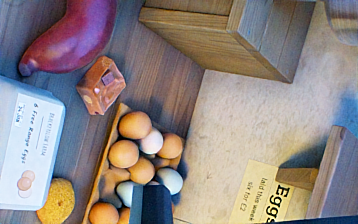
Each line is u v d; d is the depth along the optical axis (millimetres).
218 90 1044
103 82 792
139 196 152
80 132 819
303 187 906
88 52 693
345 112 928
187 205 1052
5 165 626
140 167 889
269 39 853
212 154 1037
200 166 1047
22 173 650
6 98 609
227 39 819
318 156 942
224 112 1034
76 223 865
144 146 891
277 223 101
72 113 795
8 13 663
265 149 988
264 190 981
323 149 939
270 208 972
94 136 847
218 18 791
